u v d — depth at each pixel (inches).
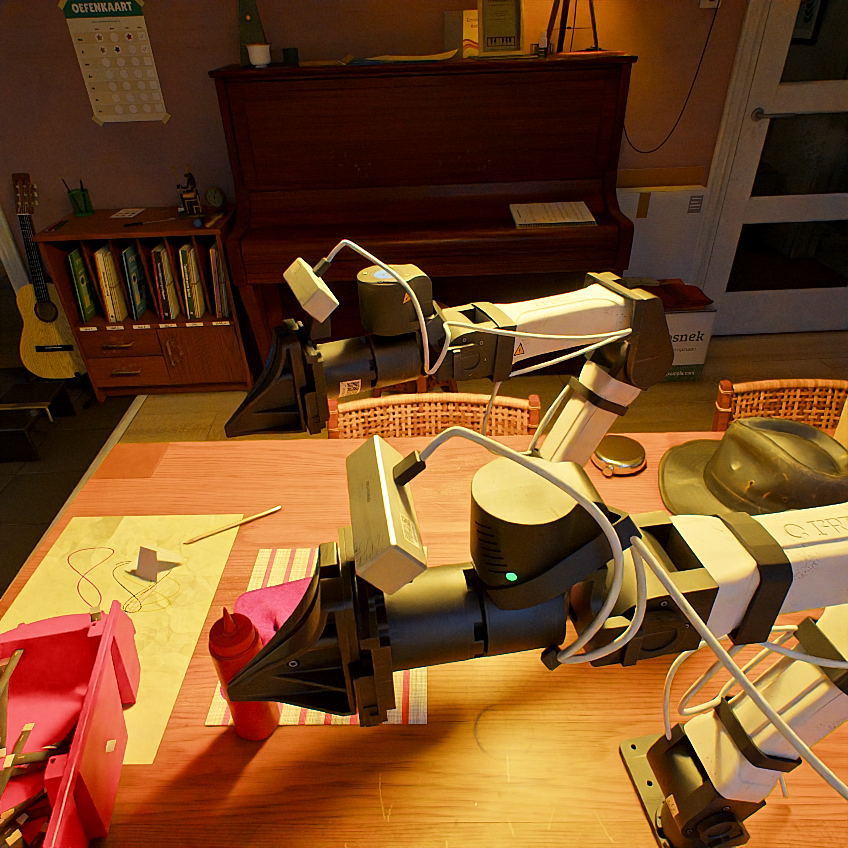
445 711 29.35
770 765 19.69
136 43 94.83
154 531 40.25
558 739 28.07
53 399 101.50
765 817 25.14
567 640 32.44
